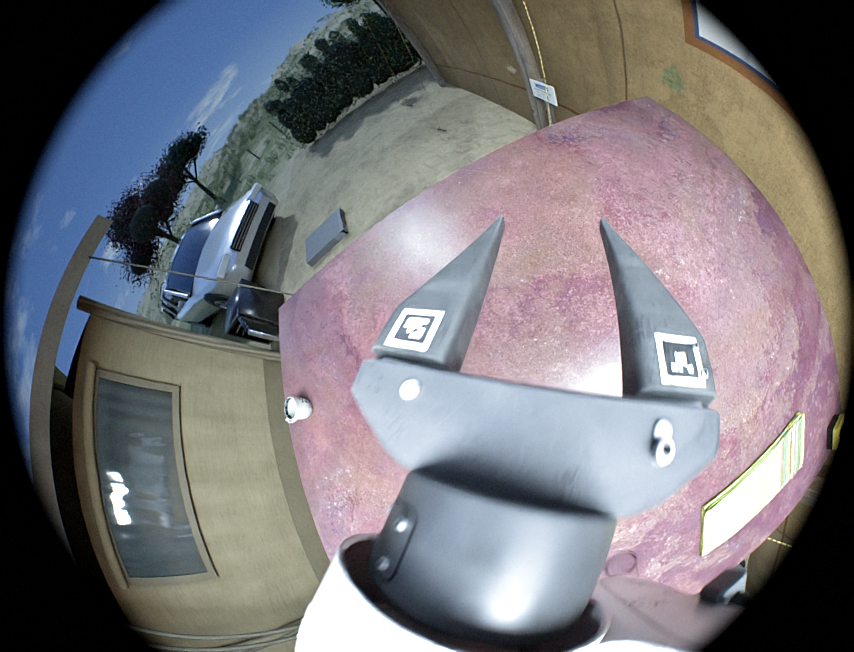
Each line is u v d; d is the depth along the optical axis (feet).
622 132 1.257
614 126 1.301
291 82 8.136
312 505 1.881
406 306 0.333
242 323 5.639
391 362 0.255
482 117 5.895
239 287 6.536
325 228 7.525
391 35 7.182
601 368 1.144
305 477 2.000
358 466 1.735
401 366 0.245
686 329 0.171
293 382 2.369
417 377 0.230
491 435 0.173
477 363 1.507
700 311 0.859
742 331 0.642
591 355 1.189
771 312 0.466
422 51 5.820
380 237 2.220
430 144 6.591
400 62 9.018
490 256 0.390
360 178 7.925
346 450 1.827
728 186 0.681
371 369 0.259
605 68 1.517
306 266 7.963
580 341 1.238
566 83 2.562
